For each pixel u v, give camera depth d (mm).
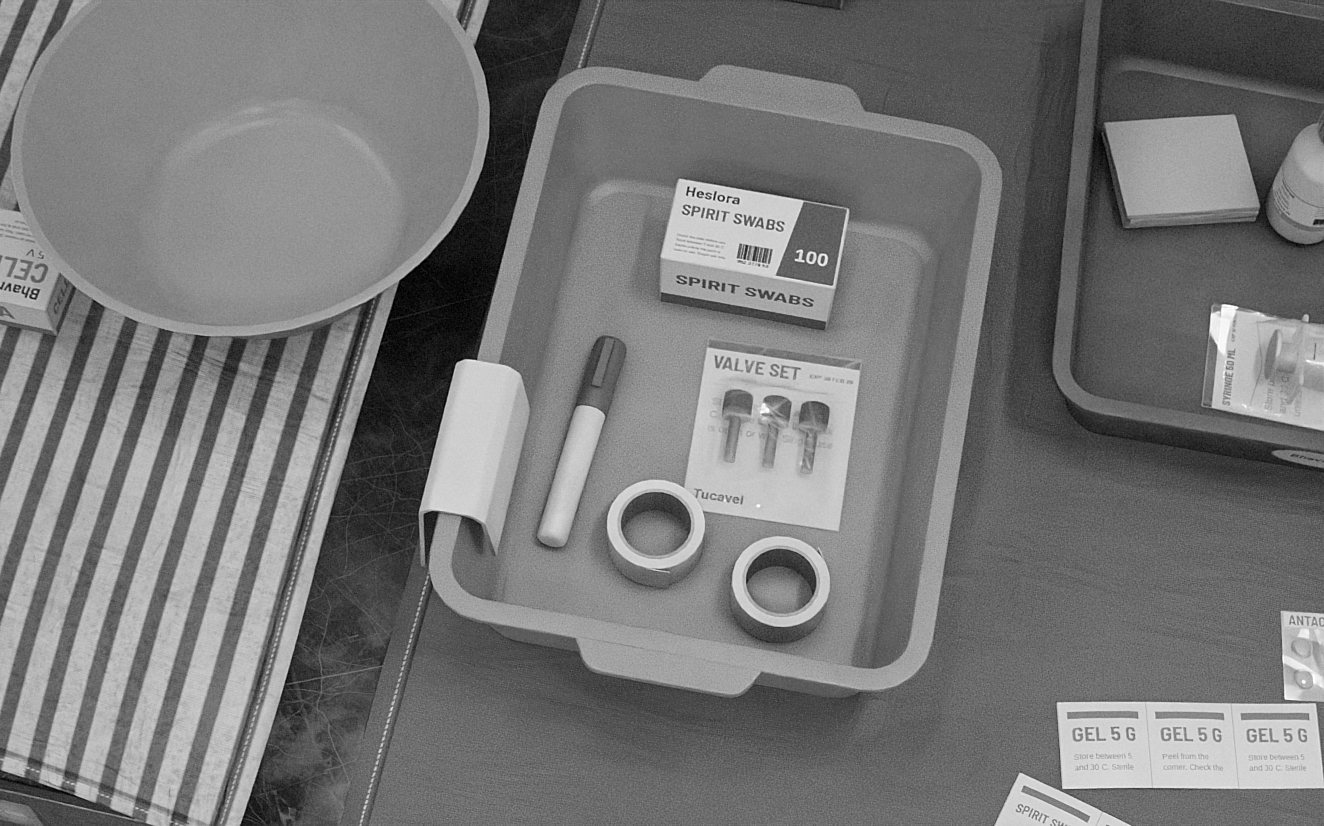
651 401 1302
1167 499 1304
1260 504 1306
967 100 1376
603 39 1378
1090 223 1348
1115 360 1324
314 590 1266
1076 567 1289
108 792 1225
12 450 1281
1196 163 1349
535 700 1251
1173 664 1275
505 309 1225
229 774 1232
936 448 1222
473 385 1207
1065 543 1293
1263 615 1286
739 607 1246
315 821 1227
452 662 1255
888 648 1228
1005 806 1244
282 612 1260
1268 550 1298
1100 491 1303
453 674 1253
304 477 1284
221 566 1266
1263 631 1283
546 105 1264
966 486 1300
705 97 1270
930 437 1245
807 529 1284
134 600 1258
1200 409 1318
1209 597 1287
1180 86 1384
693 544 1251
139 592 1259
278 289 1313
